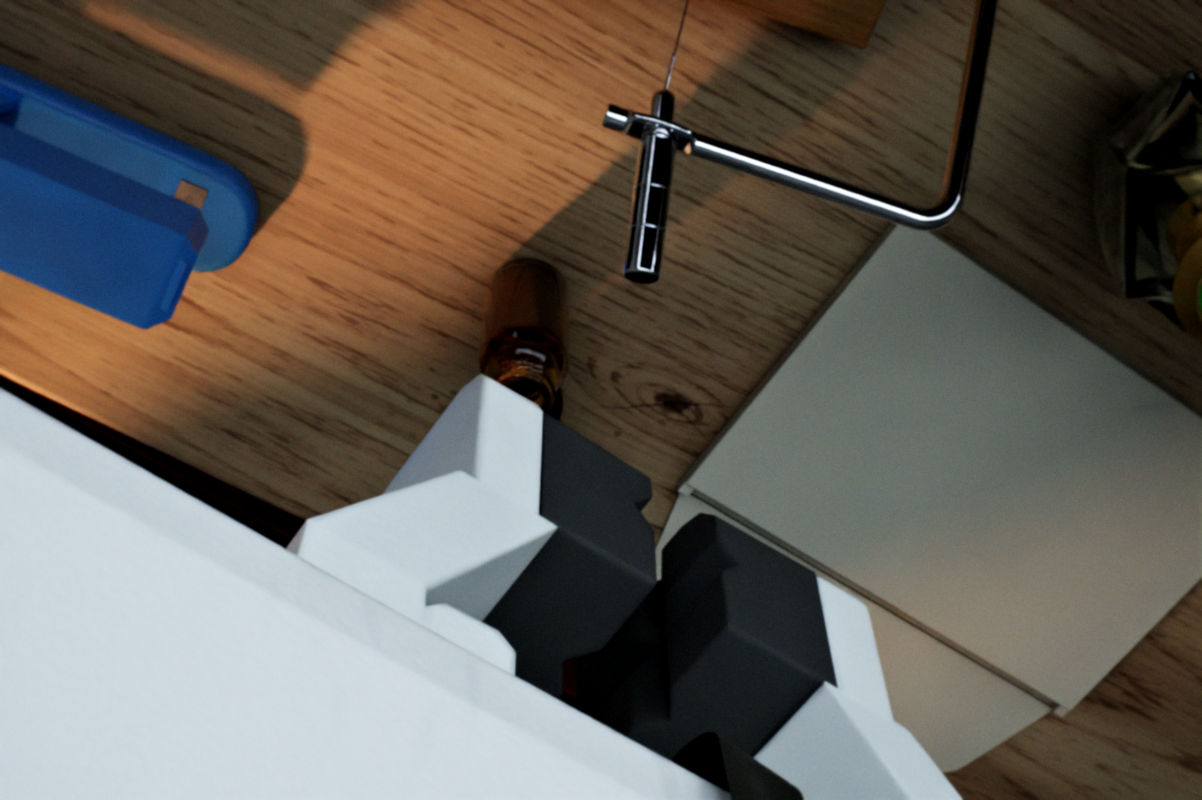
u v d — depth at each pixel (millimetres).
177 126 540
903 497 593
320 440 589
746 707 129
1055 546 602
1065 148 543
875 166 546
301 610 81
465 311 568
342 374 578
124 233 497
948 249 552
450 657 87
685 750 99
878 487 591
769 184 549
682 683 128
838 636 135
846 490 591
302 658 79
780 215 554
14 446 78
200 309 568
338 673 79
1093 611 614
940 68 532
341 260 560
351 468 594
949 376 572
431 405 584
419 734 80
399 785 76
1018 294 559
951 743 645
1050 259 560
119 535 77
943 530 599
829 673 129
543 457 128
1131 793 658
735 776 91
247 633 78
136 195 505
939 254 553
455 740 81
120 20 525
